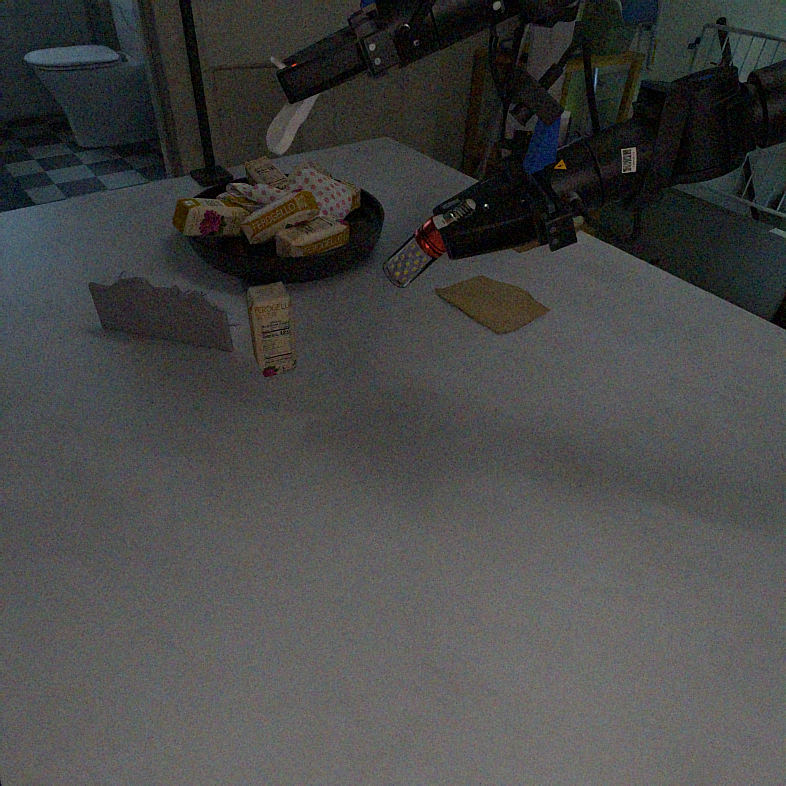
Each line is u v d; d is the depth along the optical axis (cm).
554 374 72.0
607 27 219.3
